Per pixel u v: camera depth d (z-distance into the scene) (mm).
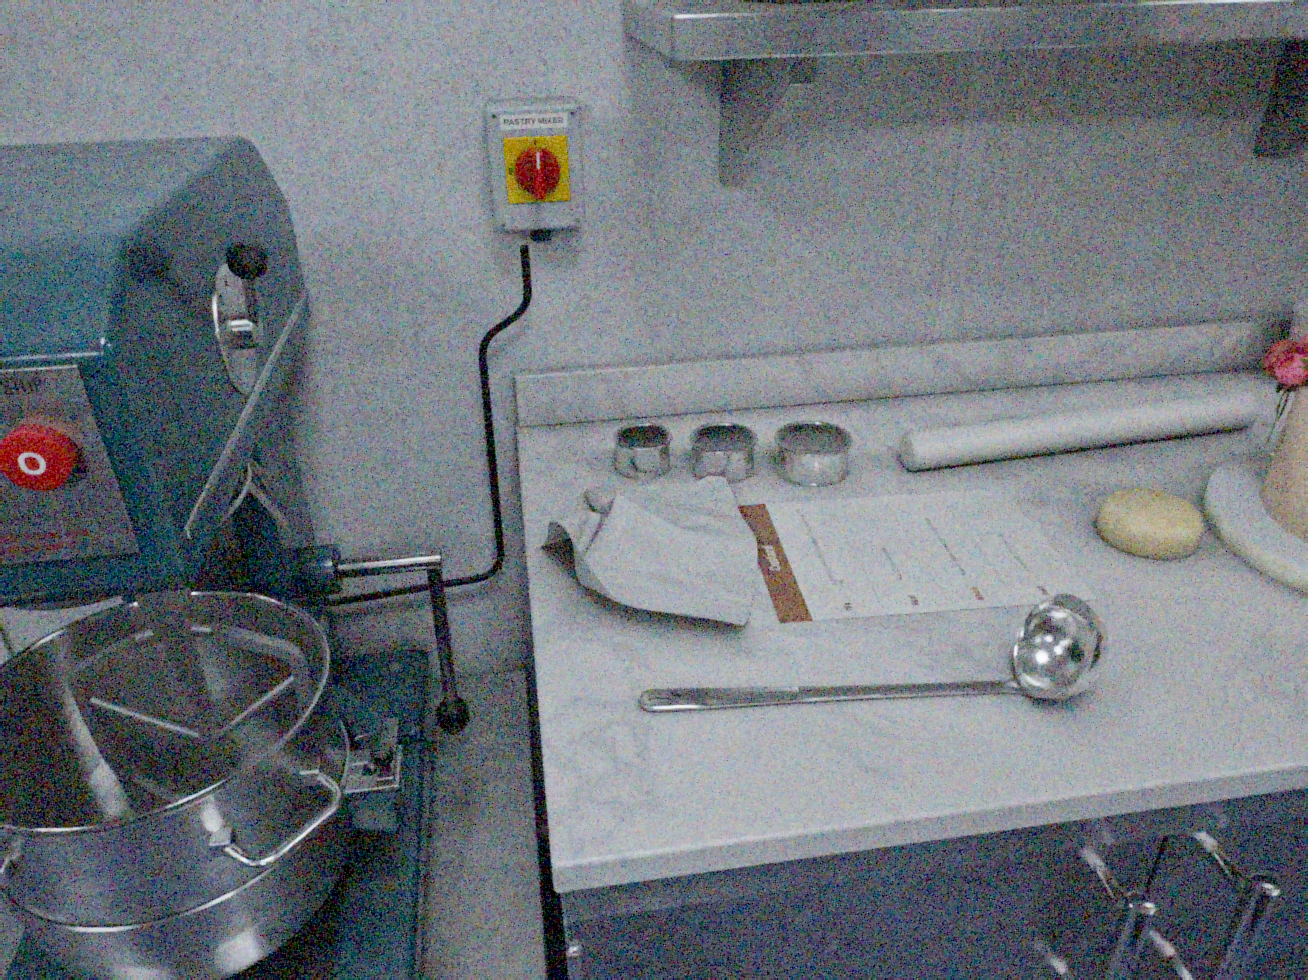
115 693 999
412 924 988
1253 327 1309
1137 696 771
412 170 1072
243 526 999
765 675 801
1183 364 1322
